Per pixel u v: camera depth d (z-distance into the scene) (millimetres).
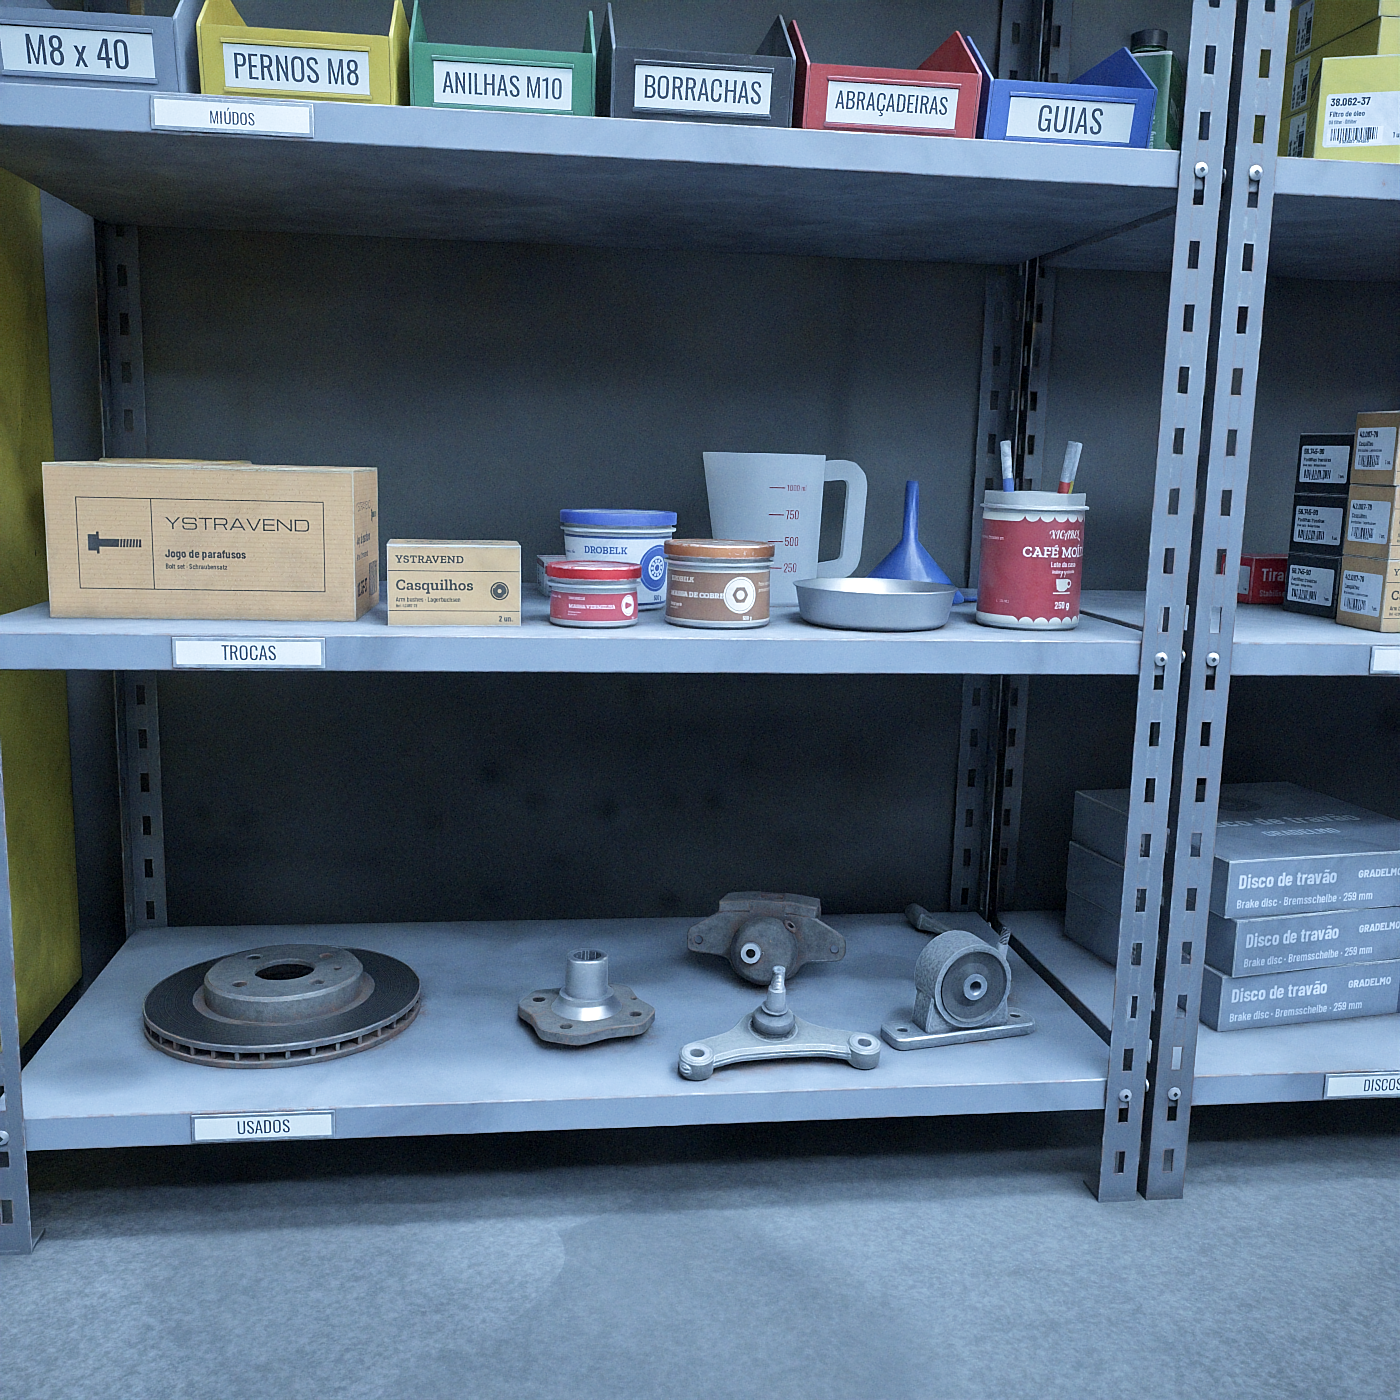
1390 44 1294
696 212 1294
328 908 1622
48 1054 1253
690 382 1573
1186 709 1206
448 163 1101
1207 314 1146
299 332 1509
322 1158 1320
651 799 1650
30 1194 1244
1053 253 1518
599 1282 1134
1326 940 1386
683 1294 1121
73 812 1565
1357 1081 1291
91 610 1162
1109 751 1716
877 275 1579
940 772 1692
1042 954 1574
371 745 1596
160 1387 994
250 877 1604
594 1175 1302
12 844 1372
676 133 1070
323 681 1576
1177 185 1127
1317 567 1433
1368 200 1155
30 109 1008
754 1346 1057
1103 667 1190
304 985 1313
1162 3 1569
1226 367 1156
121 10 1425
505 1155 1334
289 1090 1195
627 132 1065
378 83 1074
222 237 1482
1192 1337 1082
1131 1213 1259
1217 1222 1248
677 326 1560
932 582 1303
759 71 1092
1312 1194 1301
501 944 1561
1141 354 1635
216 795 1583
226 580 1168
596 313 1546
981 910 1703
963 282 1594
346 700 1584
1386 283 1660
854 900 1706
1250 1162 1358
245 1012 1284
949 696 1677
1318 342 1661
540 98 1102
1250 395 1163
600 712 1624
